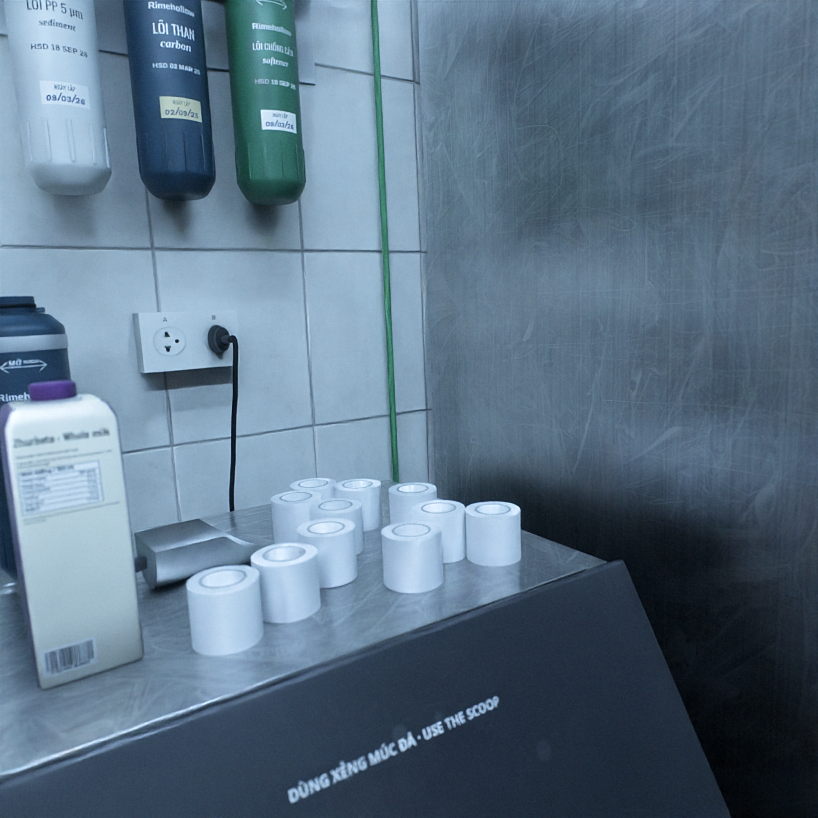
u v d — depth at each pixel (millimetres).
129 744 391
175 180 729
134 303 812
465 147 898
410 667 490
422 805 453
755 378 595
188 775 398
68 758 377
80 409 459
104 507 471
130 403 822
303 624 545
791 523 583
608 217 711
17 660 506
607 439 749
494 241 871
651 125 654
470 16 859
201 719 414
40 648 457
